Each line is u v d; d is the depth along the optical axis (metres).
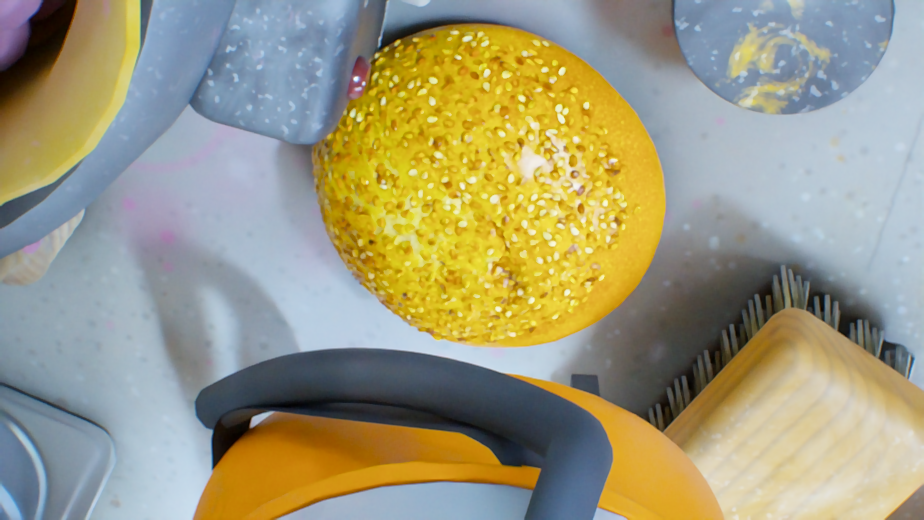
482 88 0.322
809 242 0.362
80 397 0.409
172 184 0.373
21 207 0.279
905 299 0.367
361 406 0.199
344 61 0.288
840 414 0.335
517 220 0.326
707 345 0.379
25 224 0.282
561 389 0.220
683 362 0.383
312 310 0.387
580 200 0.327
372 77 0.330
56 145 0.250
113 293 0.391
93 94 0.246
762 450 0.342
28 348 0.403
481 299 0.338
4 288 0.394
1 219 0.281
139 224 0.379
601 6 0.338
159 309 0.392
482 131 0.321
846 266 0.364
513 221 0.326
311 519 0.166
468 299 0.338
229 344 0.395
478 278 0.334
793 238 0.362
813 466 0.343
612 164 0.329
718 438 0.342
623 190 0.332
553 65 0.326
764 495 0.348
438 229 0.328
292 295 0.385
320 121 0.292
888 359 0.369
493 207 0.325
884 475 0.342
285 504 0.171
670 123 0.350
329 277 0.381
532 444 0.169
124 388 0.406
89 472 0.400
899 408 0.336
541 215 0.325
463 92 0.322
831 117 0.345
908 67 0.337
